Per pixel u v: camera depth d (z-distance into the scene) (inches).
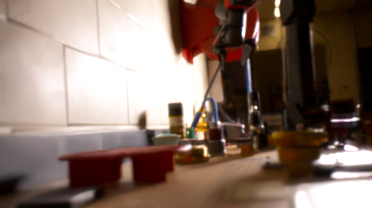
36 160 28.97
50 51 33.72
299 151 29.32
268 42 766.19
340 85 731.43
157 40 68.86
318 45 322.89
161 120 66.81
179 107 59.95
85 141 36.92
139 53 58.07
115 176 28.04
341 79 731.56
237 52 96.29
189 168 33.38
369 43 723.50
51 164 30.89
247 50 51.58
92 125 40.59
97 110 41.96
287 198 17.00
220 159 40.37
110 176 27.77
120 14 51.54
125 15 53.44
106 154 25.78
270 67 331.07
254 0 46.24
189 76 95.29
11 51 28.47
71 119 36.23
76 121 37.14
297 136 29.27
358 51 724.90
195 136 79.87
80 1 40.27
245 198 17.35
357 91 723.85
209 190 20.77
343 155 34.80
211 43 89.66
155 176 25.98
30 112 30.09
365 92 718.52
